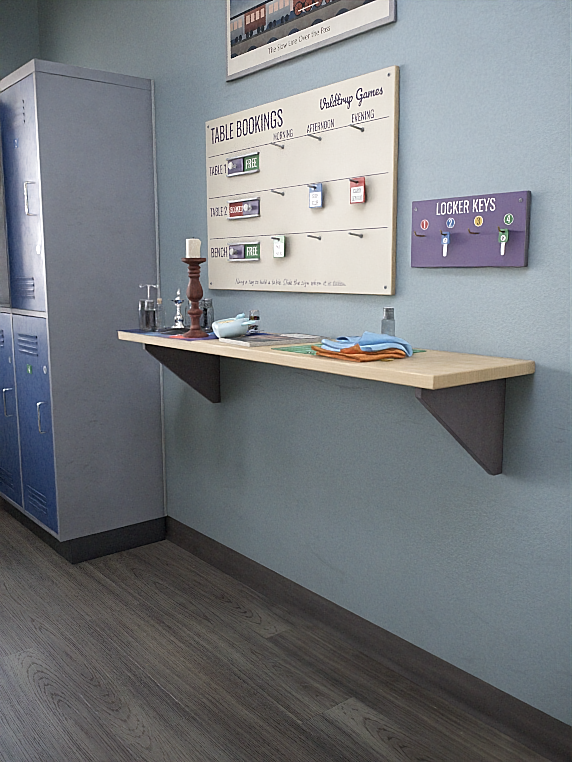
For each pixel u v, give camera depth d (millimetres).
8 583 2517
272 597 2389
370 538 1999
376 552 1985
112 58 2901
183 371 2408
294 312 2158
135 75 2768
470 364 1474
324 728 1714
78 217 2532
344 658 2025
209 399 2488
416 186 1745
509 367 1474
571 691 1551
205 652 2059
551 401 1519
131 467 2785
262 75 2163
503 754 1618
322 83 1964
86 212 2548
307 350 1724
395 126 1755
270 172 2145
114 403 2707
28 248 2590
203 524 2708
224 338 1938
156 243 2739
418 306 1778
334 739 1673
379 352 1547
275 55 2083
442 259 1681
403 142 1762
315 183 1995
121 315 2682
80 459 2647
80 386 2613
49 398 2576
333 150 1926
